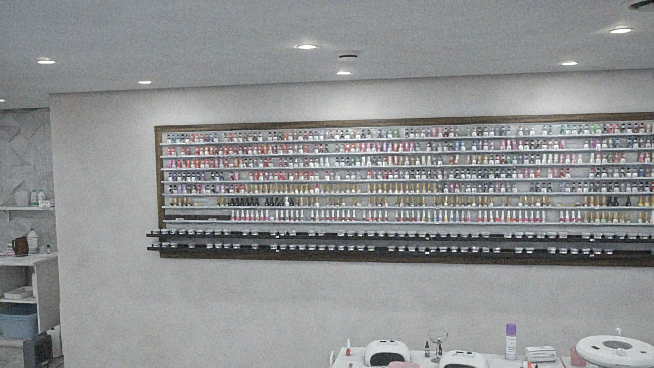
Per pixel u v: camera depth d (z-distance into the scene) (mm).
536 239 3691
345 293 4077
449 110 3841
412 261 3941
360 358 2979
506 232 3756
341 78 3843
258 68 3279
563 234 3670
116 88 4159
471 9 1936
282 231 4033
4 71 3156
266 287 4189
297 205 4050
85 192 4415
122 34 2234
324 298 4110
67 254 4489
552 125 3714
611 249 3622
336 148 3968
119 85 3973
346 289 4074
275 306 4187
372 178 3968
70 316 4527
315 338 4147
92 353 4515
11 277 5660
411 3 1841
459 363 2681
